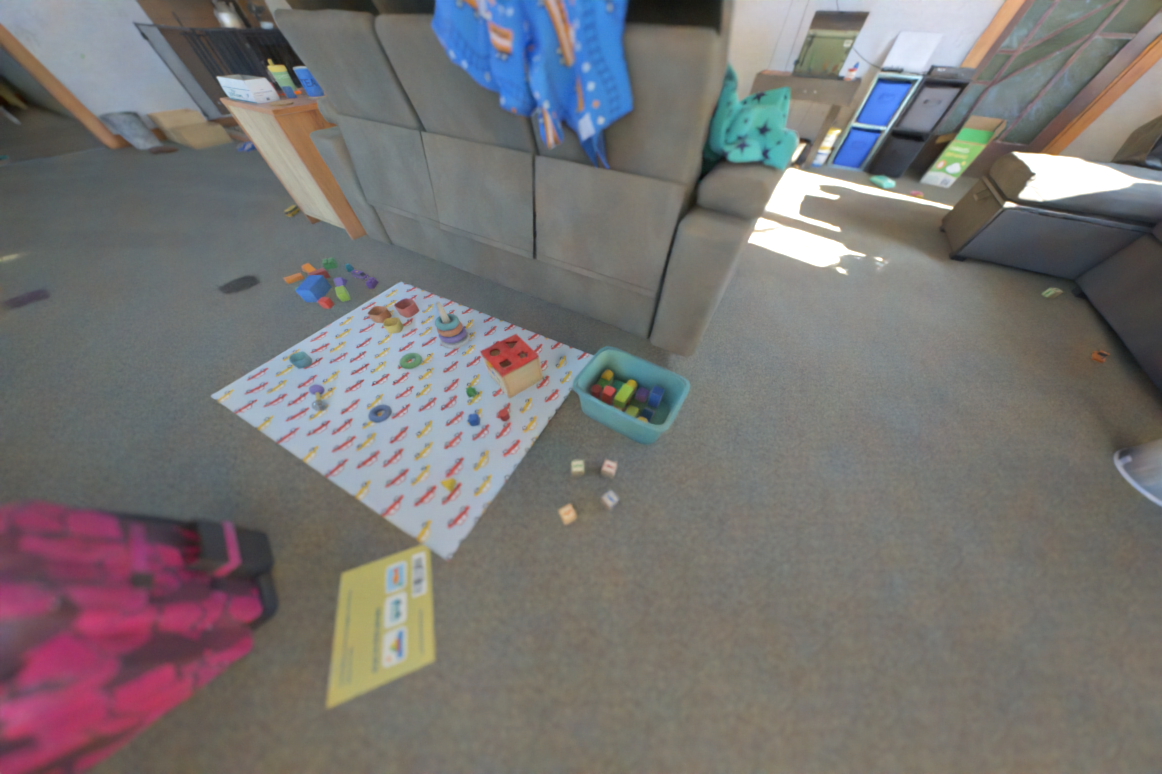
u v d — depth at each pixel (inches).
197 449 37.28
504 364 45.39
